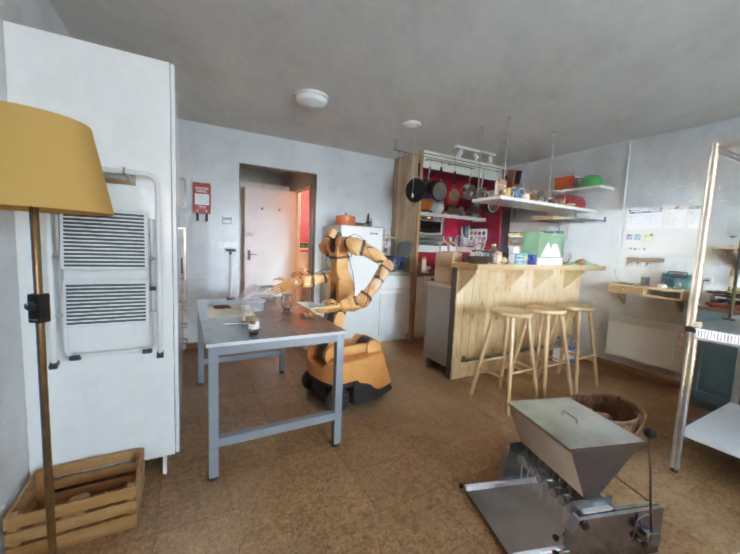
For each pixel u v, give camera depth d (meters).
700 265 1.822
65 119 0.931
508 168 4.875
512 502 1.625
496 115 3.026
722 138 2.926
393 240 4.760
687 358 1.885
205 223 3.674
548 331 2.772
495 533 1.443
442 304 3.249
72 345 1.514
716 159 1.776
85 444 1.575
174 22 1.905
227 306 2.520
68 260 1.384
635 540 1.371
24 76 1.351
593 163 3.856
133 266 1.488
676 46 1.929
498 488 1.716
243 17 1.837
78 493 1.550
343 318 2.590
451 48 2.040
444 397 2.786
